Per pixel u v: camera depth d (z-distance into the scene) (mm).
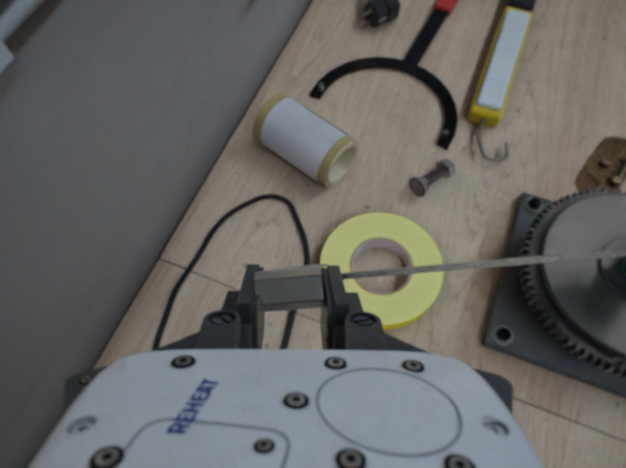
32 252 347
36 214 338
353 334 139
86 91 343
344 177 571
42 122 315
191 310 502
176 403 92
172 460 77
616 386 444
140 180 449
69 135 342
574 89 620
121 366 109
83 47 326
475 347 476
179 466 76
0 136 288
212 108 536
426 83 627
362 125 605
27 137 307
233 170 580
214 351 116
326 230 540
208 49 484
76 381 126
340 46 668
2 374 362
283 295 160
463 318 489
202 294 510
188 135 506
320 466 76
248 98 622
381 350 131
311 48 668
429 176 545
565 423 442
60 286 391
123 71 373
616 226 447
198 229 545
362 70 647
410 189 560
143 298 510
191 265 519
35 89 300
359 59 646
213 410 90
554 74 633
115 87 371
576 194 475
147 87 409
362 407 92
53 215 355
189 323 496
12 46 275
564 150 578
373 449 80
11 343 359
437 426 88
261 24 582
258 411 89
